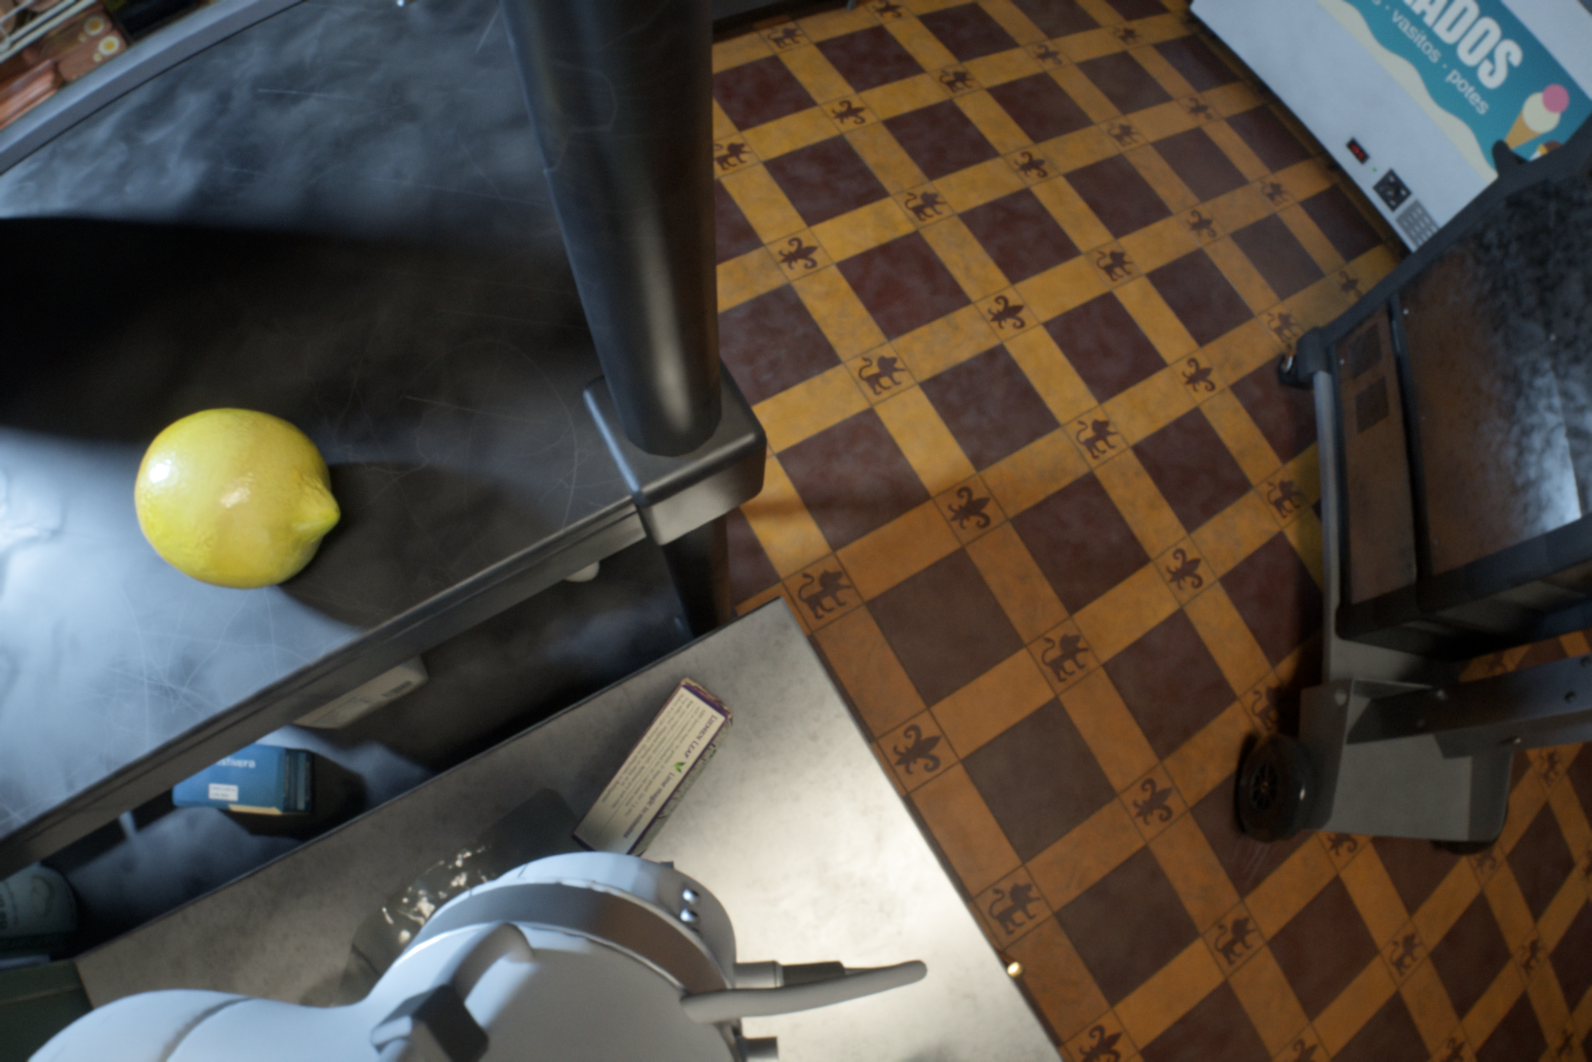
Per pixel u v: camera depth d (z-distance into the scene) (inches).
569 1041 3.75
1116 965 44.82
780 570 51.53
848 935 14.78
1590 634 56.70
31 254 11.17
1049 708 50.18
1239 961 45.32
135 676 9.13
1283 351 62.20
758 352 56.67
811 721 16.17
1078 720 50.08
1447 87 54.09
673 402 9.43
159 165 12.06
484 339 11.42
